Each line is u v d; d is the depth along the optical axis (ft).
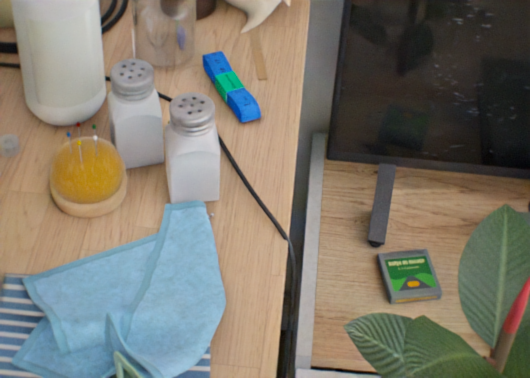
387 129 3.867
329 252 3.890
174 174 2.751
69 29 2.799
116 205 2.810
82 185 2.708
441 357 2.097
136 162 2.930
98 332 2.421
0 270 2.629
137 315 2.463
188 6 3.587
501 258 2.548
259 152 3.025
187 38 3.441
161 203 2.845
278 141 3.067
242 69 3.325
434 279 3.752
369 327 2.501
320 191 4.139
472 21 3.474
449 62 3.611
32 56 2.865
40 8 2.728
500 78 3.640
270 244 2.750
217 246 2.735
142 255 2.687
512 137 3.836
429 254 3.908
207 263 2.632
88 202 2.746
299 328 3.609
